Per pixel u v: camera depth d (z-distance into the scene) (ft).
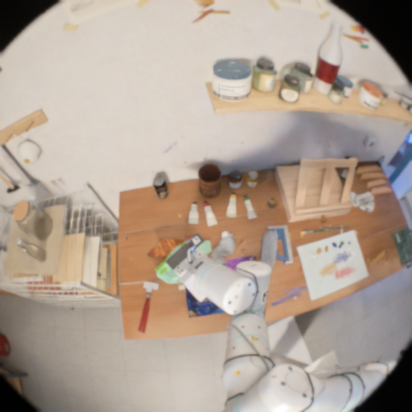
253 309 1.933
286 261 2.861
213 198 3.443
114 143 2.719
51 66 1.528
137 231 3.304
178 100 2.305
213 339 4.787
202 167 3.237
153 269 3.019
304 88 1.890
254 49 1.771
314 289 2.674
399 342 3.713
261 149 3.196
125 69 1.835
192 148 3.034
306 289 2.709
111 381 4.317
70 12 1.071
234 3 1.288
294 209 2.980
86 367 4.479
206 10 1.359
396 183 5.801
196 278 2.028
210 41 1.680
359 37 1.368
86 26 1.279
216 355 4.593
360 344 4.104
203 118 2.587
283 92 1.817
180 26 1.501
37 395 3.802
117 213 4.265
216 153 3.182
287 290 2.737
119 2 1.146
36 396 3.774
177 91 2.194
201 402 4.010
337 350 4.190
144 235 3.255
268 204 3.269
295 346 4.429
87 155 2.801
